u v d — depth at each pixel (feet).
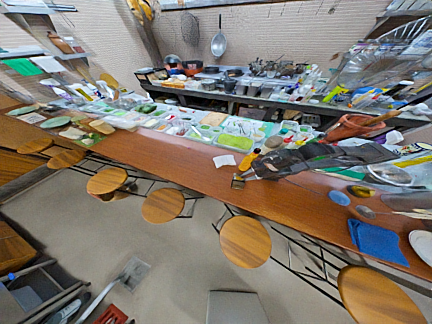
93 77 4.824
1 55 2.864
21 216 4.032
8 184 4.290
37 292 2.621
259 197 1.501
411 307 1.418
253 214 3.926
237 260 1.736
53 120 2.835
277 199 1.479
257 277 2.935
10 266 2.786
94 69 4.741
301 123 5.425
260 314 2.227
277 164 0.934
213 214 3.951
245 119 3.018
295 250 3.274
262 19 4.101
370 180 1.659
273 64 4.862
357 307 1.426
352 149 0.899
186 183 1.659
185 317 2.549
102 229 3.717
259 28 4.321
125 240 3.509
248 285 2.847
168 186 4.693
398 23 3.288
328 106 4.229
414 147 1.957
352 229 1.228
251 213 3.949
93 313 2.610
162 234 3.594
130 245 3.425
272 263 3.103
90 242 3.493
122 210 4.099
